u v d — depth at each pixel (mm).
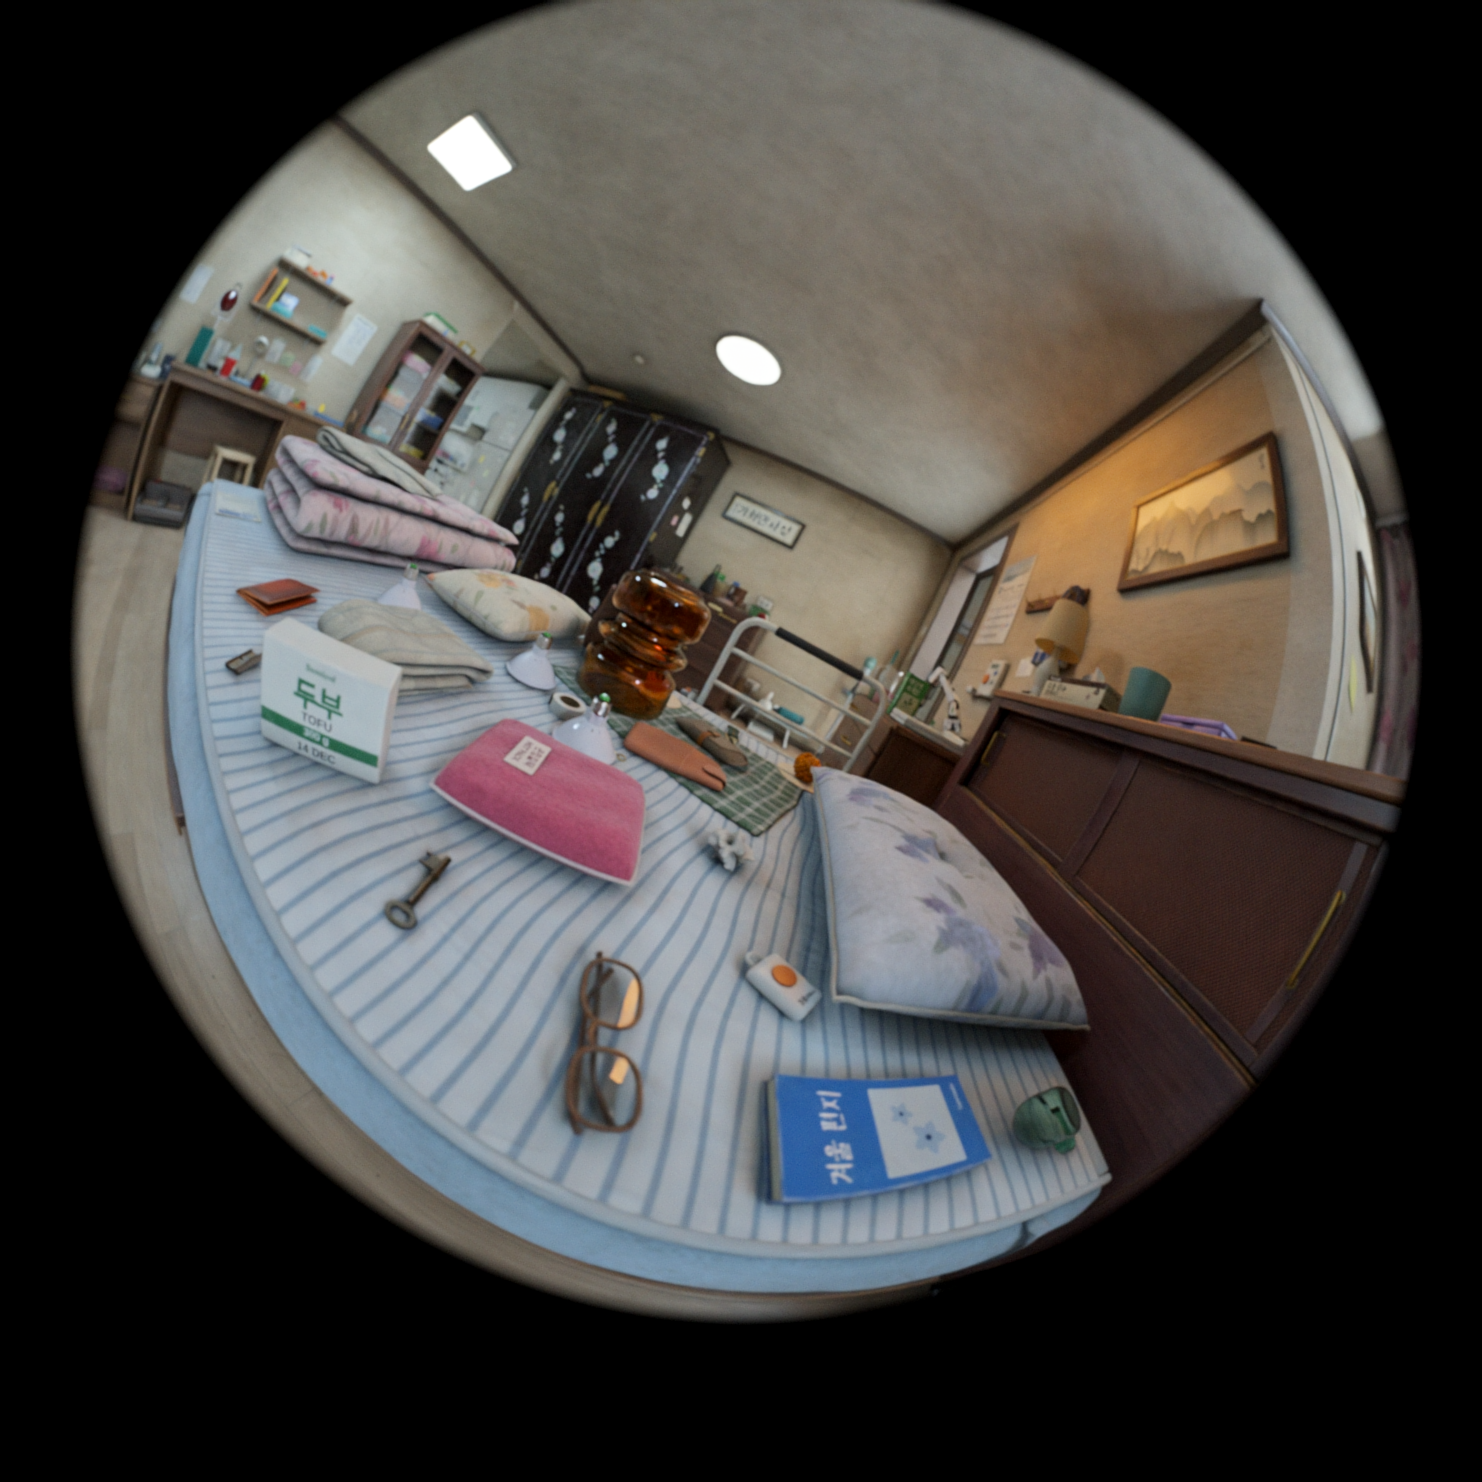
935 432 1866
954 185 451
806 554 3366
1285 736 167
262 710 131
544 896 234
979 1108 117
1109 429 983
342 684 176
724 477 3485
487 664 457
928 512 2866
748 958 259
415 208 608
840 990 208
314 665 159
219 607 144
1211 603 431
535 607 691
